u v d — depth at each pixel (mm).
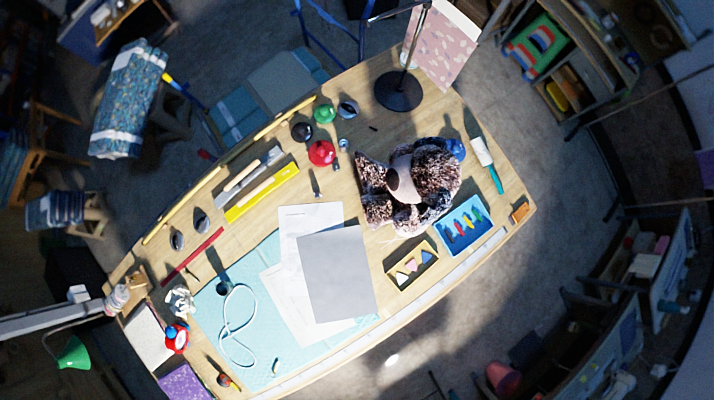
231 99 1417
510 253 1643
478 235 843
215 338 834
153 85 1157
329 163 837
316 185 854
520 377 1357
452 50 600
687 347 550
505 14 1441
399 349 1621
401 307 840
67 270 1201
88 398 1056
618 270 1373
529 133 1676
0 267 778
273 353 833
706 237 711
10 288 826
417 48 727
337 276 842
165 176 1661
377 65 870
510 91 1688
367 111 863
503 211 852
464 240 845
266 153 842
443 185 532
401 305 840
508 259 1642
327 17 995
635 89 946
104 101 914
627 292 1423
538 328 1622
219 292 795
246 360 831
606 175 1668
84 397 1025
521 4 1376
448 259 846
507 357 1614
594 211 1655
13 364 546
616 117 1271
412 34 686
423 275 844
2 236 878
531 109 1684
